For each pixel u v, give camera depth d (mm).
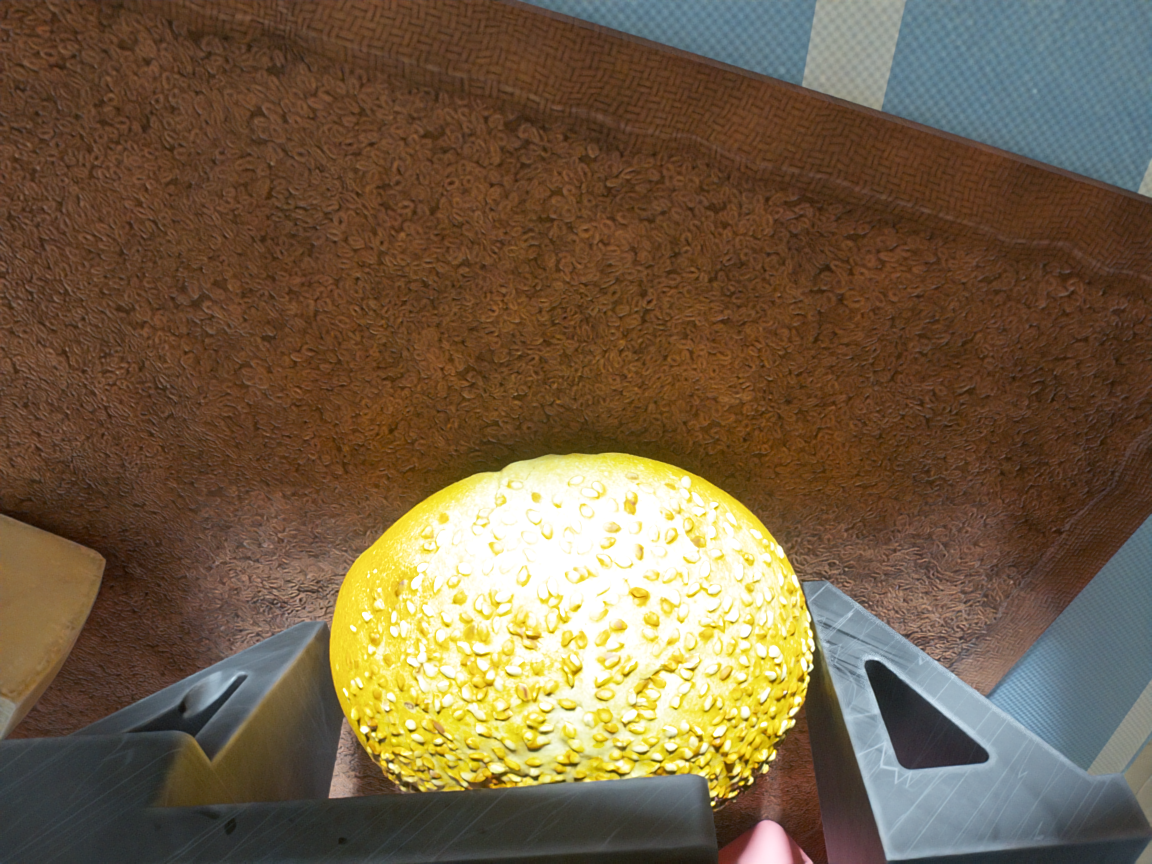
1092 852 99
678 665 105
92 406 122
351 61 93
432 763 114
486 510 110
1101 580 146
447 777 115
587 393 119
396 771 119
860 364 116
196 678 119
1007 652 151
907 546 136
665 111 96
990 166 99
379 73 94
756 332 113
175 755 90
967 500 130
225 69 94
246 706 109
